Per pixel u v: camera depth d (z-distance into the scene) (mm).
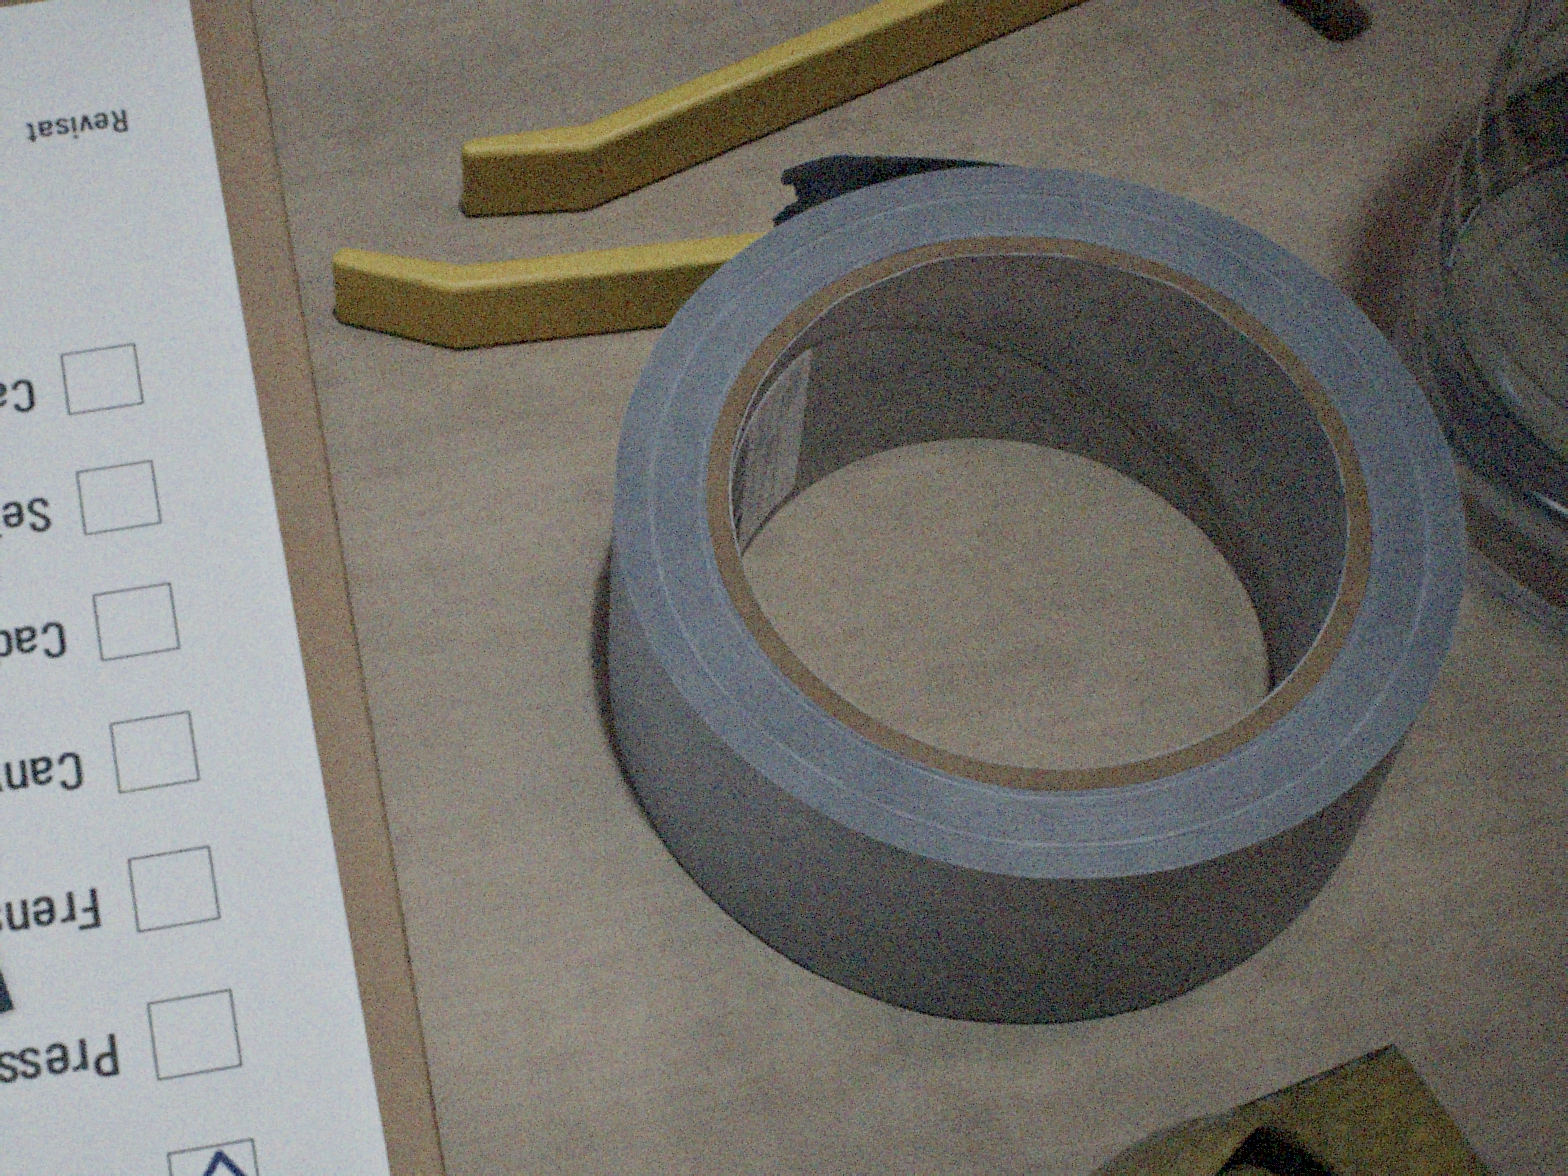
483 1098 400
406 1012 403
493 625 436
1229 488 430
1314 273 410
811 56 468
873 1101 399
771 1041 404
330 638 432
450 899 414
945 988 397
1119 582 438
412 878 416
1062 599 437
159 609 432
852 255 412
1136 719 427
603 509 445
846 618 436
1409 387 400
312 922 407
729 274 411
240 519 439
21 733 422
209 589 433
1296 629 417
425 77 486
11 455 445
